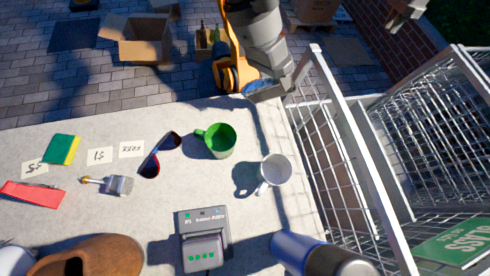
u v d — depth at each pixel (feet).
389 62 6.032
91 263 0.726
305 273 0.741
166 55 4.724
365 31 6.687
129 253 0.989
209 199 1.430
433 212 2.112
